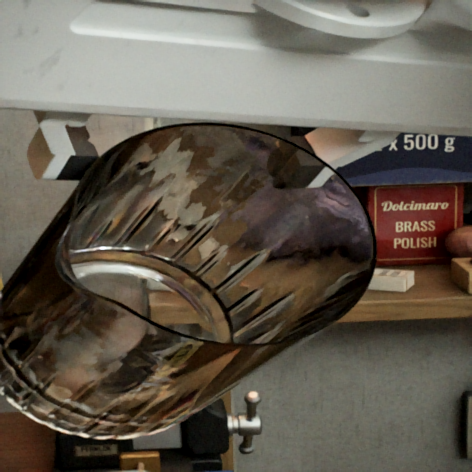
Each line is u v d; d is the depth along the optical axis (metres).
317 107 0.417
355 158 0.464
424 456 1.877
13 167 1.692
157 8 0.360
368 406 1.844
